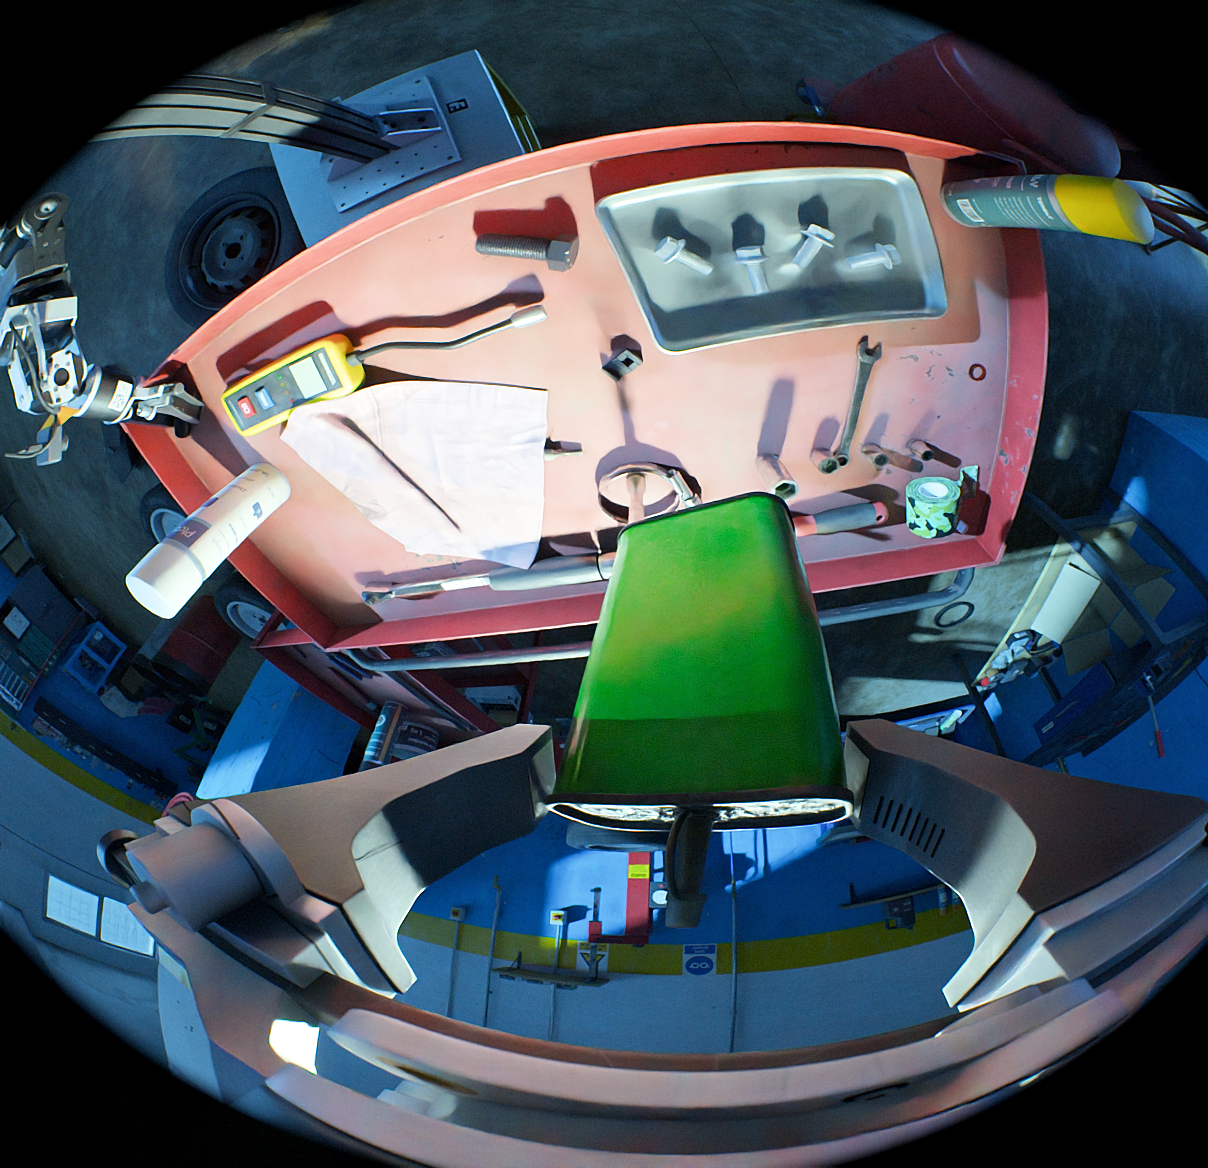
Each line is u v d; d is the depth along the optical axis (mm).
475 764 79
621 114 453
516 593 533
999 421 311
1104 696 789
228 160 330
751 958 1636
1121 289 442
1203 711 499
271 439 365
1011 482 329
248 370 300
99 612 2169
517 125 412
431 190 167
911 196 158
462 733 1152
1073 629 1157
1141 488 851
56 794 1362
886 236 202
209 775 842
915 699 2335
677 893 67
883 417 332
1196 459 510
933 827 56
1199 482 525
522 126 421
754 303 268
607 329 296
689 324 287
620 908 2131
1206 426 552
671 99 404
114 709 2273
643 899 2001
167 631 1744
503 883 2410
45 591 1700
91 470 1139
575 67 313
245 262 585
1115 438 884
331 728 1144
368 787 64
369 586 519
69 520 1381
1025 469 299
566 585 519
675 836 75
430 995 1603
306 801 54
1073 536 934
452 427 363
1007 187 89
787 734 80
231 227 483
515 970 1749
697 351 306
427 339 299
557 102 417
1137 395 715
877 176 157
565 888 2319
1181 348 445
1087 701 877
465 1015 1459
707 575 132
